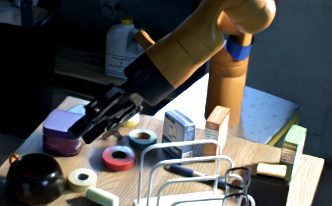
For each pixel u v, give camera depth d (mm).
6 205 1516
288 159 1625
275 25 2788
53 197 1515
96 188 1542
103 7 3447
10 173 1513
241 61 1897
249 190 1534
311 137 2942
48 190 1503
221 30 1862
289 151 1616
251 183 1524
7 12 2882
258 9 1191
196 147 1738
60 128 1651
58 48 3409
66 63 3298
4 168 1618
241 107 2073
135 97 1220
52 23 2915
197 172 1635
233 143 1763
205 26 1186
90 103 1176
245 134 1961
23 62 2845
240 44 1864
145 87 1192
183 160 1425
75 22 3589
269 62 2863
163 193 1586
